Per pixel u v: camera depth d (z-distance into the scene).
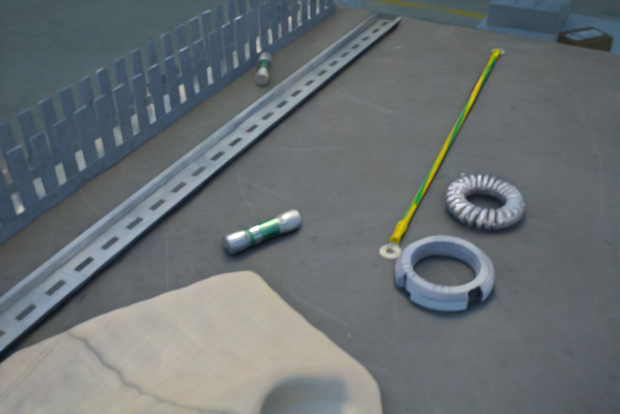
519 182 0.498
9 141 0.483
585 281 0.408
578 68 0.659
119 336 0.359
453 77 0.646
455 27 0.753
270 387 0.296
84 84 0.533
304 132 0.566
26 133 0.495
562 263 0.422
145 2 3.480
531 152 0.531
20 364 0.353
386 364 0.360
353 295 0.405
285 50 0.710
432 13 3.223
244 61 0.660
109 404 0.332
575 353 0.362
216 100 0.619
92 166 0.514
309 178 0.509
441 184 0.498
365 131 0.565
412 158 0.528
